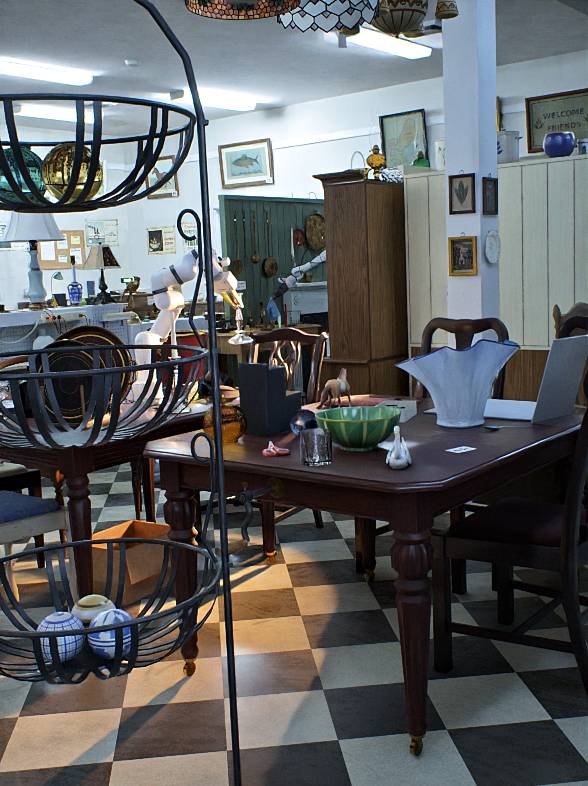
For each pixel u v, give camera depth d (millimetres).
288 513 4241
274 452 2588
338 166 11110
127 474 5923
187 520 2831
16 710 2751
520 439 2668
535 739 2456
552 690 2728
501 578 3212
